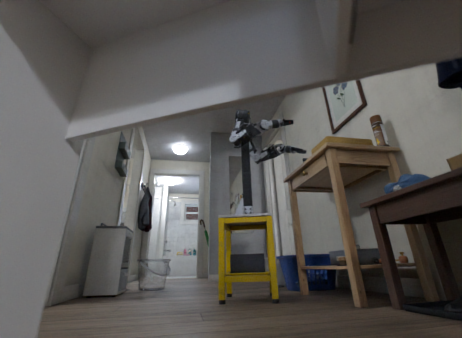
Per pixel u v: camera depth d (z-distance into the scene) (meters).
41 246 0.457
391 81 1.571
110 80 0.568
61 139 0.530
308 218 2.537
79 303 1.461
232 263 1.431
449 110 1.204
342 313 0.968
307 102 2.705
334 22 0.312
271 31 0.466
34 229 0.450
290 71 0.417
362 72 0.375
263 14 0.492
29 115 0.474
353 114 1.896
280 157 4.050
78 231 1.749
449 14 0.365
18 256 0.419
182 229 7.180
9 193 0.422
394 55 0.368
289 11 0.472
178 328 0.814
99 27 0.594
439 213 1.152
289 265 1.870
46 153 0.494
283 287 2.151
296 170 1.729
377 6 0.407
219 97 0.444
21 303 0.412
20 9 0.487
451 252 1.156
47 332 0.792
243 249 3.505
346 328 0.747
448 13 0.366
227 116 3.768
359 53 0.388
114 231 1.930
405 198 1.006
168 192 7.202
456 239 1.138
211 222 3.575
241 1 0.529
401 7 0.396
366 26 0.403
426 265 1.209
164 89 0.497
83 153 1.767
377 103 1.681
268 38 0.462
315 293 1.640
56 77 0.540
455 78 1.069
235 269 1.416
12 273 0.407
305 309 1.082
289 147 1.853
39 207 0.465
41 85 0.505
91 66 0.617
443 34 0.356
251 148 1.982
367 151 1.444
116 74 0.569
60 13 0.557
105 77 0.579
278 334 0.710
